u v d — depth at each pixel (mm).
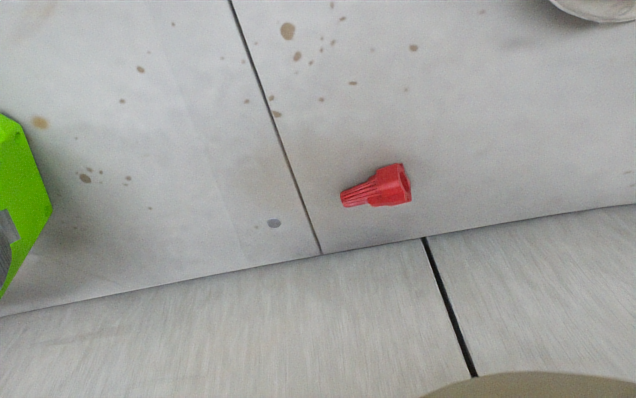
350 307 240
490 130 207
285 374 223
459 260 241
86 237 264
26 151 219
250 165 225
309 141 214
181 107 205
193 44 186
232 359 239
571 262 222
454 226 246
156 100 203
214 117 208
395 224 247
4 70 197
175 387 237
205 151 220
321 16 177
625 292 207
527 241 237
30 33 186
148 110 207
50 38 187
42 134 218
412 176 225
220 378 233
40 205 234
